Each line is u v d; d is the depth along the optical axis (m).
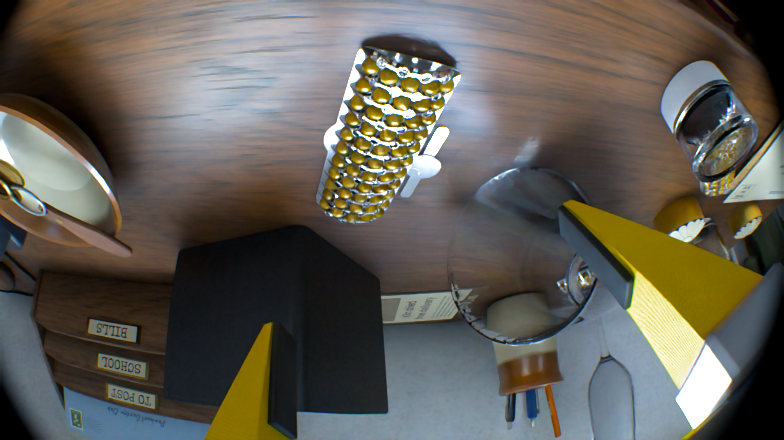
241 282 0.218
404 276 0.306
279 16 0.112
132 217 0.210
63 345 0.273
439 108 0.141
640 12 0.105
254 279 0.216
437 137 0.168
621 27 0.113
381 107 0.138
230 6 0.106
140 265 0.273
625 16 0.108
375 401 0.238
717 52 0.111
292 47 0.124
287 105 0.148
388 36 0.123
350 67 0.134
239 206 0.208
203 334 0.207
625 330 0.470
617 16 0.109
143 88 0.129
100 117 0.137
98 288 0.294
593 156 0.184
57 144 0.139
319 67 0.133
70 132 0.114
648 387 0.416
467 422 0.397
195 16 0.107
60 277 0.290
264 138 0.163
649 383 0.420
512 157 0.184
